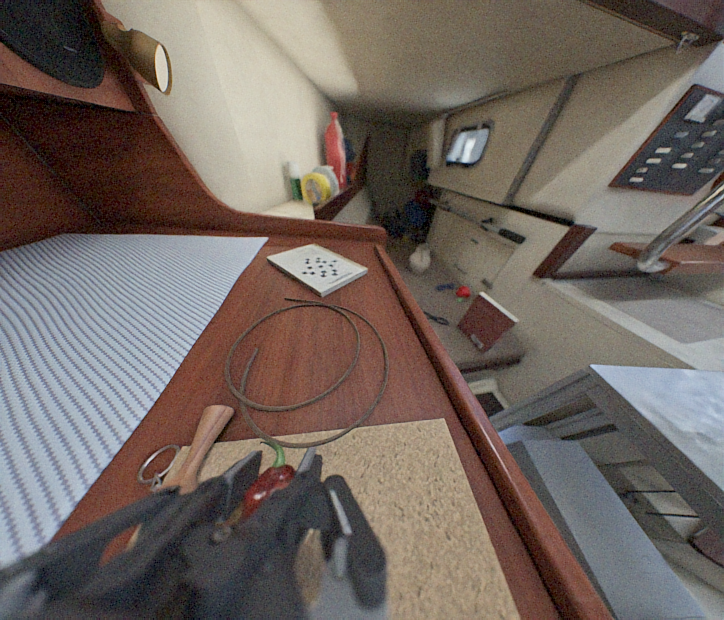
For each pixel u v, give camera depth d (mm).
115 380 184
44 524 115
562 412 700
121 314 251
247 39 477
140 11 317
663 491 474
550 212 678
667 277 818
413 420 184
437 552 119
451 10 379
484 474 156
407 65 613
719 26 344
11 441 143
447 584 110
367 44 526
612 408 342
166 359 207
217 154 467
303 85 791
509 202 822
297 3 409
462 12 381
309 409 182
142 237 439
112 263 343
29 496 123
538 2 340
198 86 395
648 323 558
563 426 665
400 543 121
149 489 132
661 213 661
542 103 637
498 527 133
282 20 470
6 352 196
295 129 768
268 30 517
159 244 419
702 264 503
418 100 933
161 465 142
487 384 970
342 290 349
